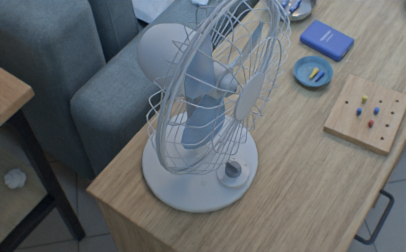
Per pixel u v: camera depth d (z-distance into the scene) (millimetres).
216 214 930
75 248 1656
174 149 981
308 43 1171
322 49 1153
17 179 1434
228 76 759
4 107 1072
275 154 1006
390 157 998
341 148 1012
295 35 1204
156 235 906
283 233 906
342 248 887
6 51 1264
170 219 925
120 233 1081
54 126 1442
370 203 939
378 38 1195
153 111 1354
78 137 1444
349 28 1216
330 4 1267
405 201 1743
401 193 1762
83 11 1218
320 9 1256
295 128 1043
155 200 948
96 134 1282
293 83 1115
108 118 1245
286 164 992
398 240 1658
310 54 1166
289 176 976
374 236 1013
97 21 1344
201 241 898
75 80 1301
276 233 906
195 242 897
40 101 1367
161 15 1460
